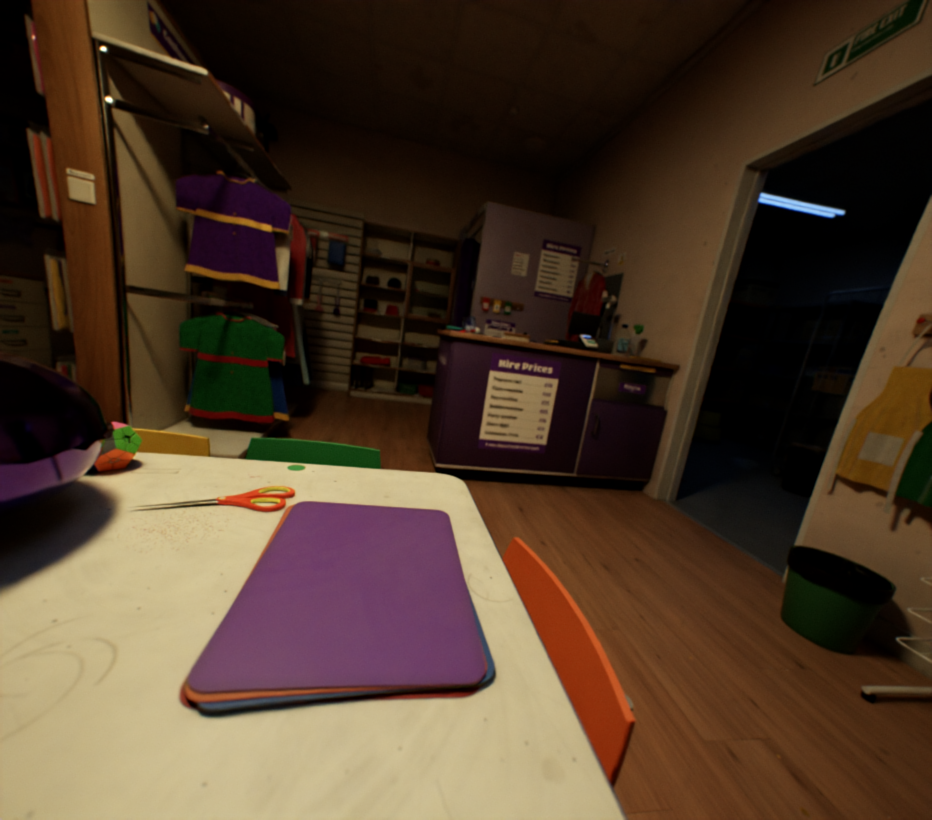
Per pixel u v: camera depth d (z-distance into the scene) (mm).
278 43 3155
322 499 602
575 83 3061
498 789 248
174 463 651
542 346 2260
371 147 4284
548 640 464
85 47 1631
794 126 1931
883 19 1658
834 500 1588
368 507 580
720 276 2284
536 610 502
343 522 526
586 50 2735
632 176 3194
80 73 1644
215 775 237
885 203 3894
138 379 2056
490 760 264
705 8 2354
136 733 254
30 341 3023
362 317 4659
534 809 242
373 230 4426
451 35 2773
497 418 2333
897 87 1578
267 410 2441
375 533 510
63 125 1668
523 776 258
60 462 398
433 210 4547
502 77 3108
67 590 360
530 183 4683
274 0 2757
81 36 1623
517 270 3656
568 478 2566
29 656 297
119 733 253
